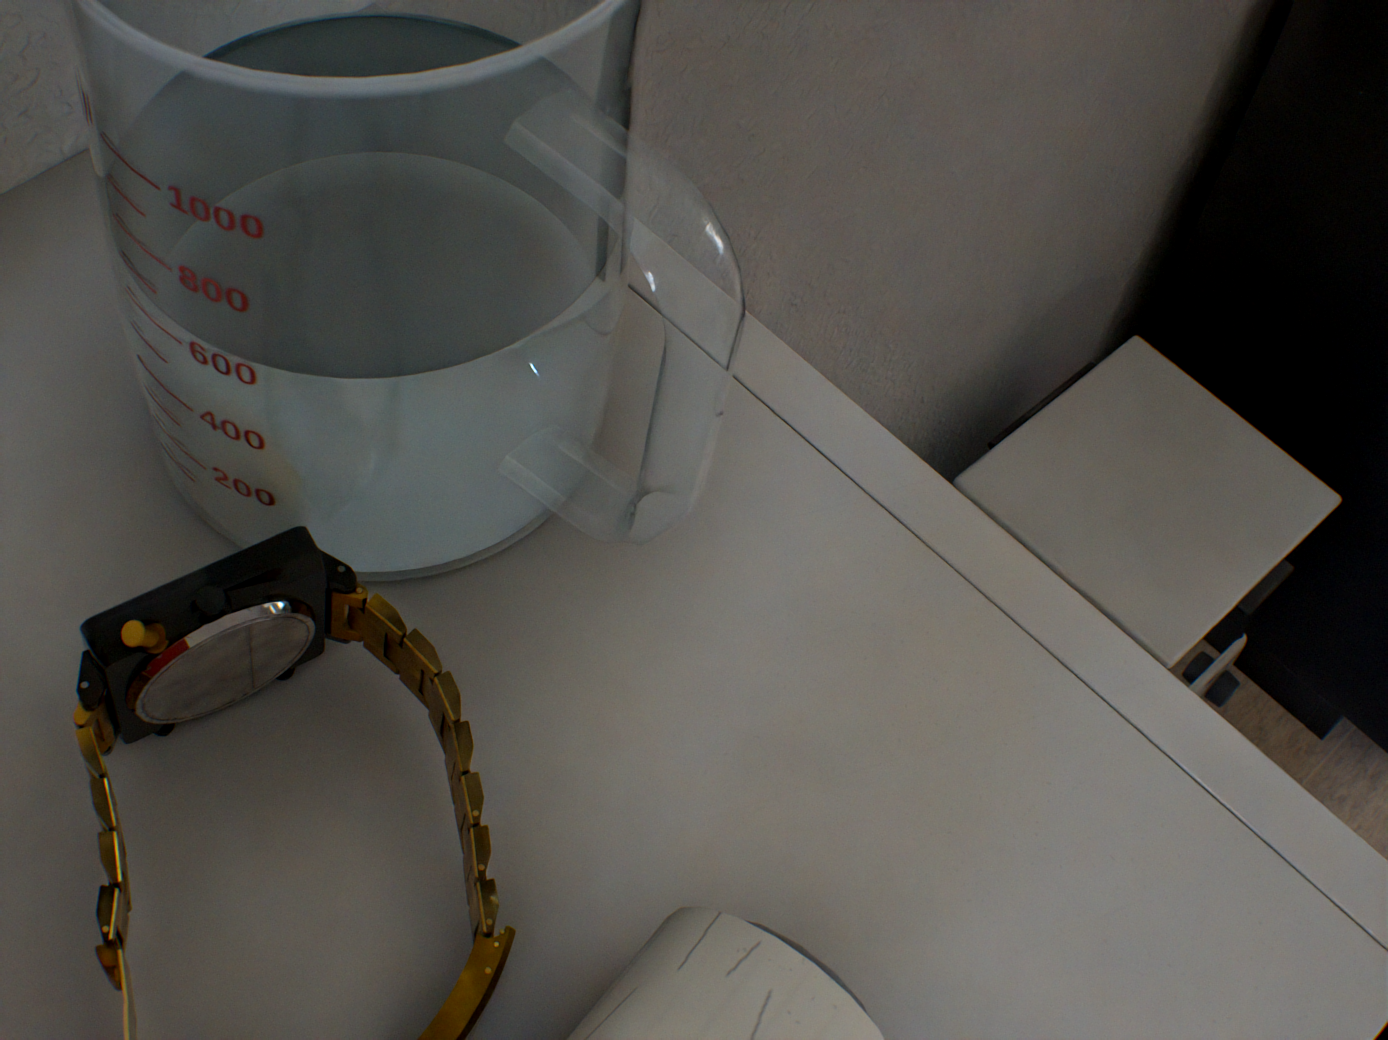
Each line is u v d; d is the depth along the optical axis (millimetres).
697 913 321
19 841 360
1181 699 409
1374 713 1287
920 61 797
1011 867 380
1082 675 410
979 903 375
